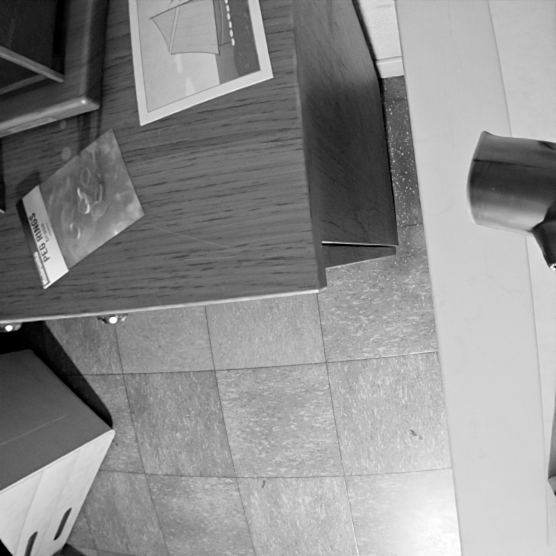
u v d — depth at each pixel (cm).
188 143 27.2
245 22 26.9
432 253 31.2
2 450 75.9
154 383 111.1
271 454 108.9
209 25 27.0
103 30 27.1
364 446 107.3
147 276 27.4
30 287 28.2
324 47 41.5
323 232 33.4
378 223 70.2
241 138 26.9
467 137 31.0
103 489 112.8
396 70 102.7
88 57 25.8
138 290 27.5
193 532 110.8
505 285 30.8
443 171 31.1
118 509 112.6
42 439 87.0
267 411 108.9
